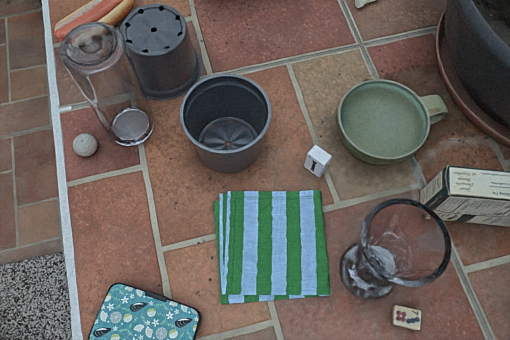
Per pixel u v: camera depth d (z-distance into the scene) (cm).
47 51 66.2
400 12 68.5
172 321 48.8
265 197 56.1
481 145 59.5
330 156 54.4
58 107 62.2
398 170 58.1
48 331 108.2
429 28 67.4
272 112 61.6
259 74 64.1
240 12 68.7
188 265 53.4
